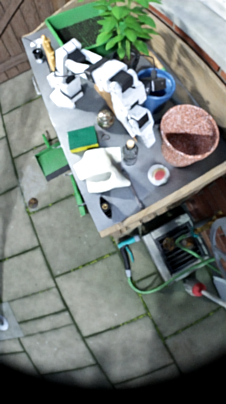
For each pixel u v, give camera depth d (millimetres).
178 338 1041
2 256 1315
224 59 406
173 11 476
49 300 1196
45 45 587
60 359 1032
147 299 1162
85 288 1216
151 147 578
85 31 761
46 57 741
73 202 1417
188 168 550
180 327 1070
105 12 479
